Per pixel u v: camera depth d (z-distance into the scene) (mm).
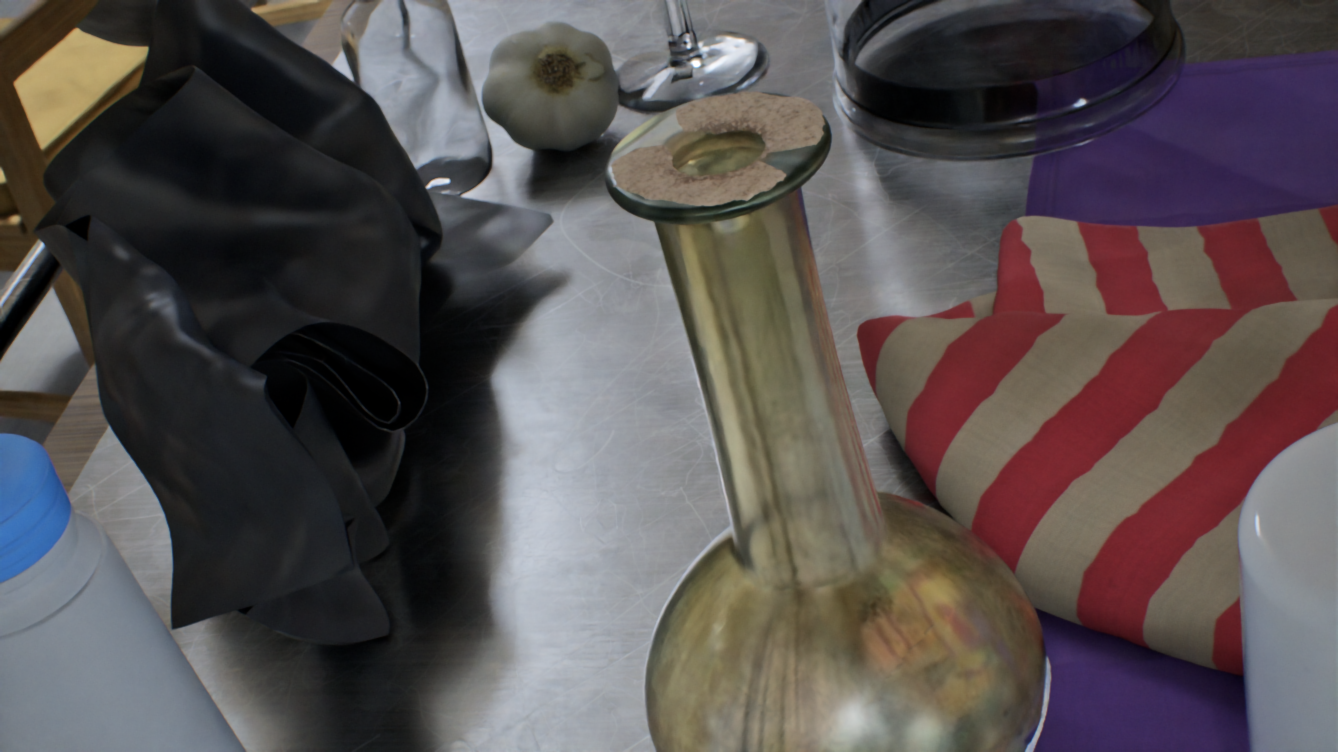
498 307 655
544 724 497
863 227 646
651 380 604
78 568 446
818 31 764
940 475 519
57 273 599
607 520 556
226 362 484
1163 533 477
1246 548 378
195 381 482
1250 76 669
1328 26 687
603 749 485
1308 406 507
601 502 563
